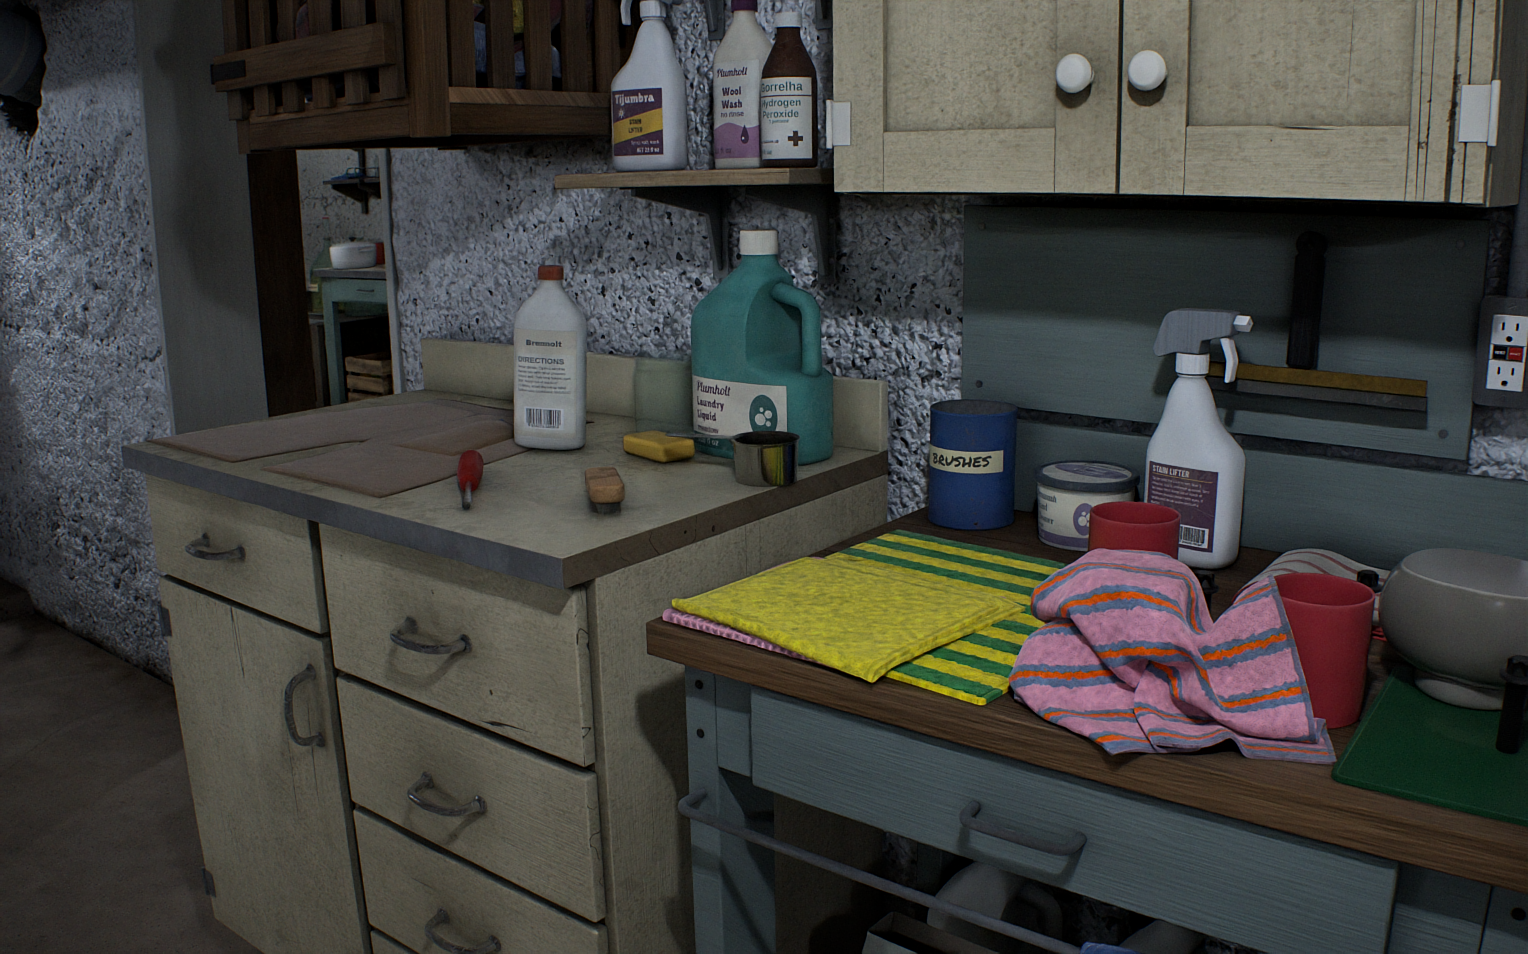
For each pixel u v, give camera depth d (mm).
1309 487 1282
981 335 1493
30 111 3289
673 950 1399
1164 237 1330
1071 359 1427
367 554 1426
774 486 1436
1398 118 944
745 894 1236
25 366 3401
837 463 1546
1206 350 1249
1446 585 889
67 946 2025
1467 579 897
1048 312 1433
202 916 2132
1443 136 920
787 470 1439
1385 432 1226
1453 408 1180
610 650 1250
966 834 981
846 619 1096
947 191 1200
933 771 989
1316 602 943
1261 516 1321
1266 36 994
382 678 1460
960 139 1180
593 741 1265
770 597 1157
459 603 1333
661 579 1298
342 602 1482
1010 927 949
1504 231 1146
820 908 1646
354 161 7035
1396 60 936
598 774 1278
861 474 1577
